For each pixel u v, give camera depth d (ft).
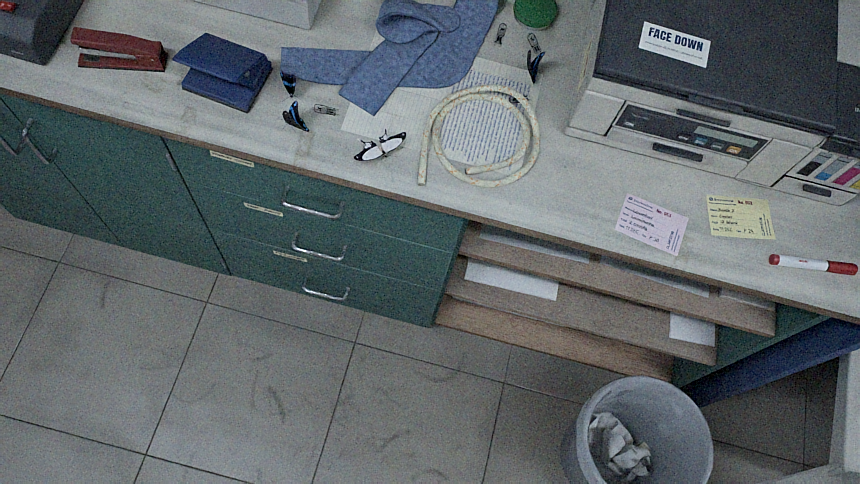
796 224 3.585
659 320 4.955
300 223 4.247
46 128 3.910
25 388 5.408
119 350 5.579
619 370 5.596
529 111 3.620
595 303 4.959
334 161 3.479
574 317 4.906
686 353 4.882
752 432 5.800
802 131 3.170
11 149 4.043
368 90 3.606
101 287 5.755
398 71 3.647
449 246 4.003
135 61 3.558
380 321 5.862
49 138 4.026
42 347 5.534
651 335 4.908
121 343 5.601
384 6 3.743
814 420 5.888
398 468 5.437
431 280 4.575
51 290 5.708
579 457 4.713
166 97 3.527
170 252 5.447
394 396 5.640
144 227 5.053
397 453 5.478
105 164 4.169
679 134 3.379
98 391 5.449
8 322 5.582
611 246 3.443
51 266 5.782
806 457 5.765
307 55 3.666
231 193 4.102
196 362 5.599
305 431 5.477
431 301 4.957
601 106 3.344
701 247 3.486
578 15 3.966
